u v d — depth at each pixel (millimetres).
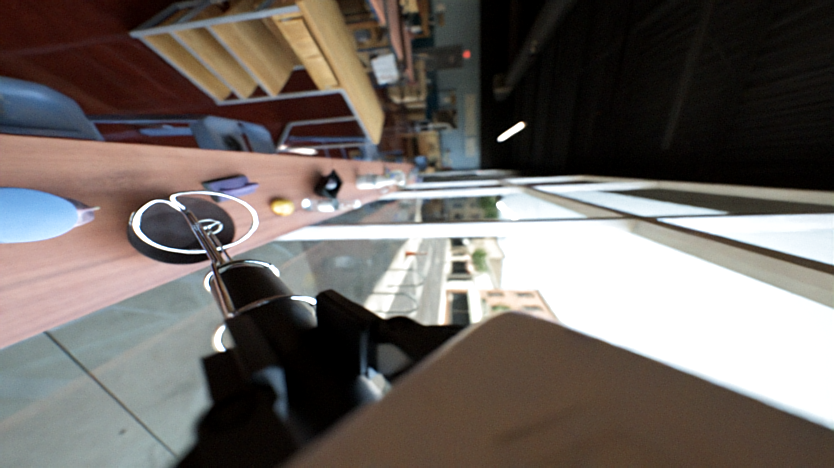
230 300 100
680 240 650
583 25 4381
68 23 991
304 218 859
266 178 694
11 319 292
